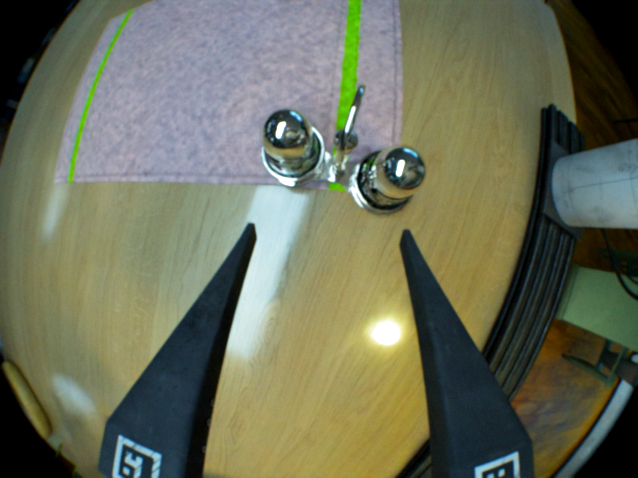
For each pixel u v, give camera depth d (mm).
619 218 132
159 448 50
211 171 262
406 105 262
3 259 273
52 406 292
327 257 270
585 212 182
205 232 269
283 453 284
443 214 268
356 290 272
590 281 945
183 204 268
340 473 286
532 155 263
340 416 280
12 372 247
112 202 267
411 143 264
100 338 277
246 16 251
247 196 267
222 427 282
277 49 254
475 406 64
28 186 265
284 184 262
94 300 274
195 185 266
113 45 249
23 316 279
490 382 70
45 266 272
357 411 279
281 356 276
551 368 1212
